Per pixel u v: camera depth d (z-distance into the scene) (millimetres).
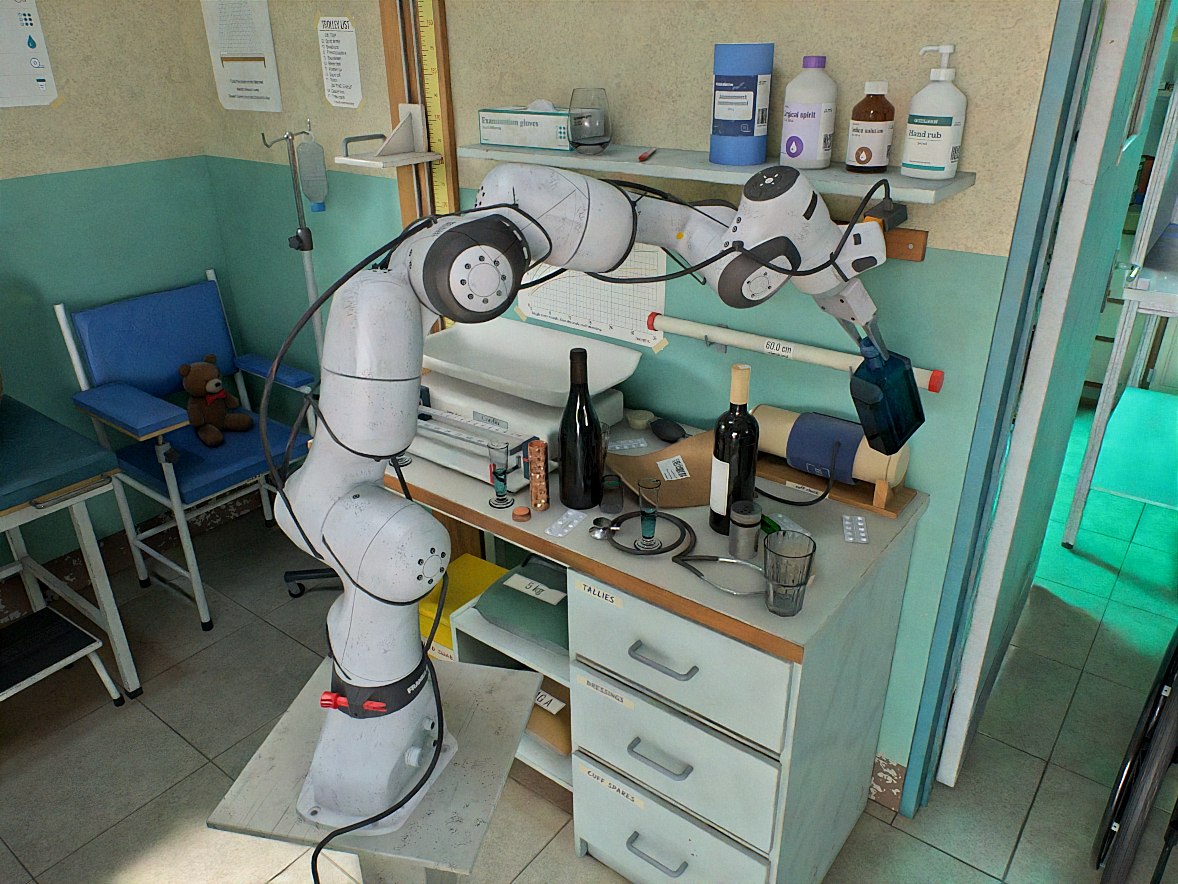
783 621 1276
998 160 1355
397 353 930
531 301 2075
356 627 1014
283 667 2404
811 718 1395
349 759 1041
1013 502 1666
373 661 1042
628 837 1677
